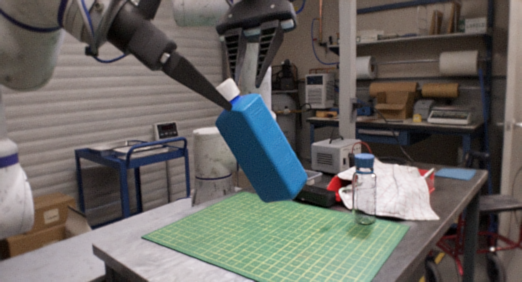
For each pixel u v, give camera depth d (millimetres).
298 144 4668
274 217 1094
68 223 2410
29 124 2673
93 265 1046
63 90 2852
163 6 3497
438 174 1482
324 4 4185
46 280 963
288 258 846
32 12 442
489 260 2312
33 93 2684
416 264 845
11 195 877
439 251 2853
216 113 4052
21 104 2625
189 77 450
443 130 2789
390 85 3582
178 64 440
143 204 3428
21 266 1040
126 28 447
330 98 4138
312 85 4125
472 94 3270
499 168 3184
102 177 3117
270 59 546
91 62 3007
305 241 929
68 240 1219
